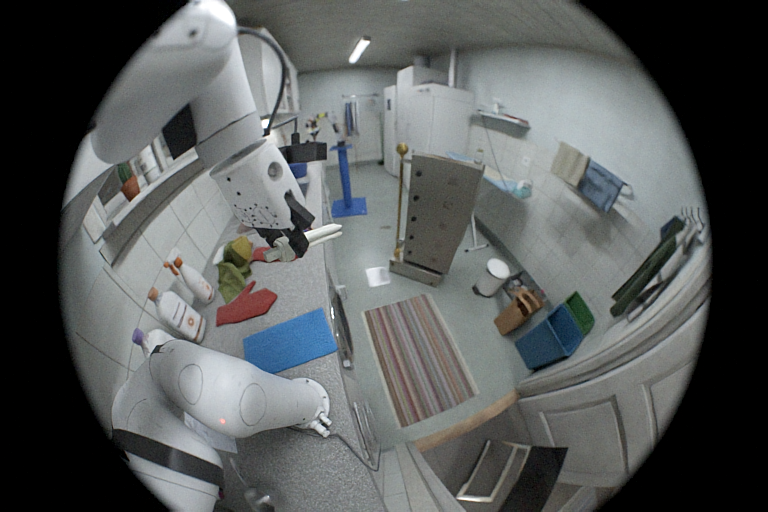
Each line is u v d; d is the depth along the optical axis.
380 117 3.193
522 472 0.277
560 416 0.476
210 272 0.571
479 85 1.280
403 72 1.700
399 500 0.209
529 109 0.928
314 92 2.422
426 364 1.163
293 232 0.222
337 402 0.324
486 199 1.986
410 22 0.643
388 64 2.154
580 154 0.533
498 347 1.205
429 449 0.745
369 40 1.009
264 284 0.540
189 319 0.337
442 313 1.447
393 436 0.825
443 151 1.990
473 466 0.593
